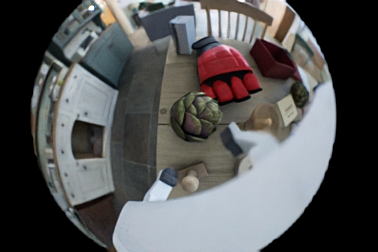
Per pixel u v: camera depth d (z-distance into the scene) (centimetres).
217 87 18.7
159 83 115.4
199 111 13.6
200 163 18.6
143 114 108.9
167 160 21.3
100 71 84.2
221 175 18.7
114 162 100.5
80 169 47.8
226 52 15.9
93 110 80.6
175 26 17.0
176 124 14.7
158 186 7.9
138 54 139.1
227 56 15.9
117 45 100.9
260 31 126.0
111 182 89.9
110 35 78.2
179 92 24.6
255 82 15.1
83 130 88.3
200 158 20.4
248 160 16.6
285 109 15.5
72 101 48.2
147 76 121.5
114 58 104.2
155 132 102.0
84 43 42.9
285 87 20.2
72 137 65.3
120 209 81.2
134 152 100.1
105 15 76.9
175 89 25.0
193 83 24.7
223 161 19.5
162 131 23.0
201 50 21.1
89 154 85.4
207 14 26.6
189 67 26.1
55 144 21.9
